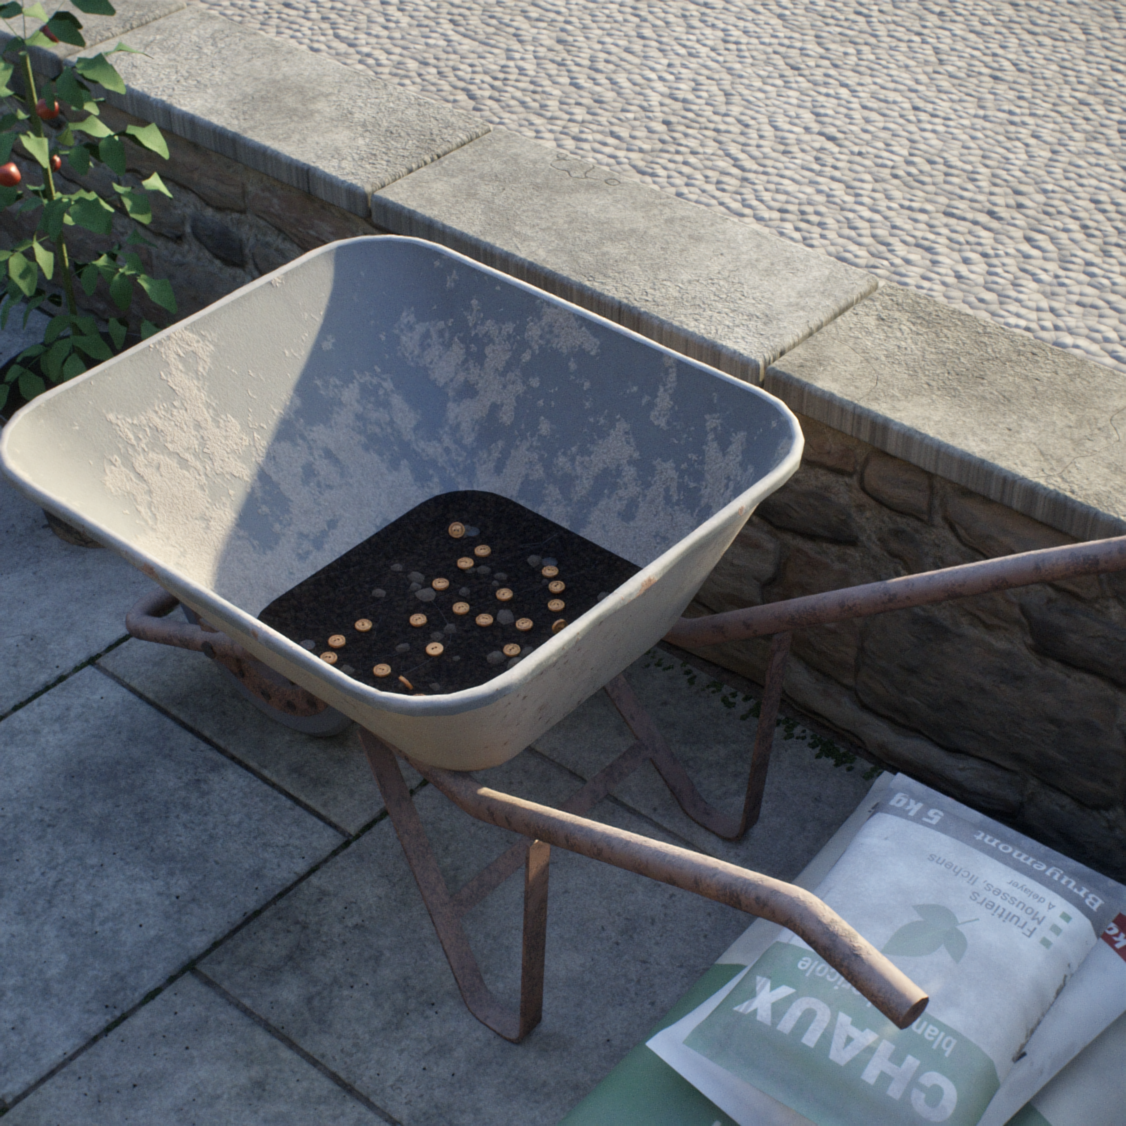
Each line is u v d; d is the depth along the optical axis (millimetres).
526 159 2656
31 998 2209
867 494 2292
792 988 1839
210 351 2289
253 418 2285
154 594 2575
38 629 2691
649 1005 2194
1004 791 2377
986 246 3467
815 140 3777
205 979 2236
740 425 2178
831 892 1919
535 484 2336
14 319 3297
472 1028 2172
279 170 2688
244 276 2922
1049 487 2088
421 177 2620
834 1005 1818
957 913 1886
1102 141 3763
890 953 1851
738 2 4266
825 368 2263
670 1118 1949
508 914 2297
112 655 2649
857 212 3563
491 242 2488
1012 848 1971
